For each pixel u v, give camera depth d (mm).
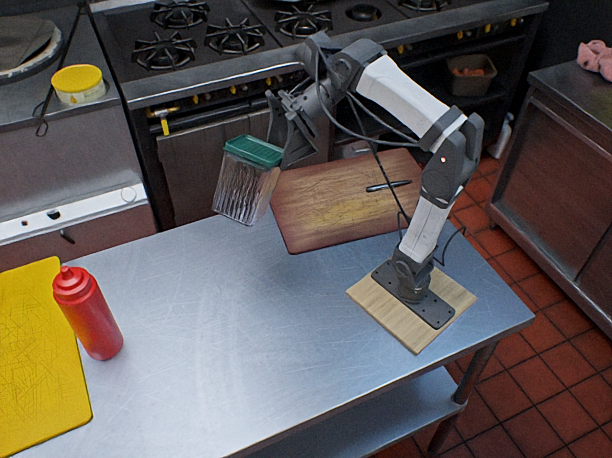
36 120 1691
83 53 1961
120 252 1277
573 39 2358
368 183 1433
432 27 2065
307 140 962
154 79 1800
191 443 962
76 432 975
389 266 1219
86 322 972
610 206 1859
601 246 1943
